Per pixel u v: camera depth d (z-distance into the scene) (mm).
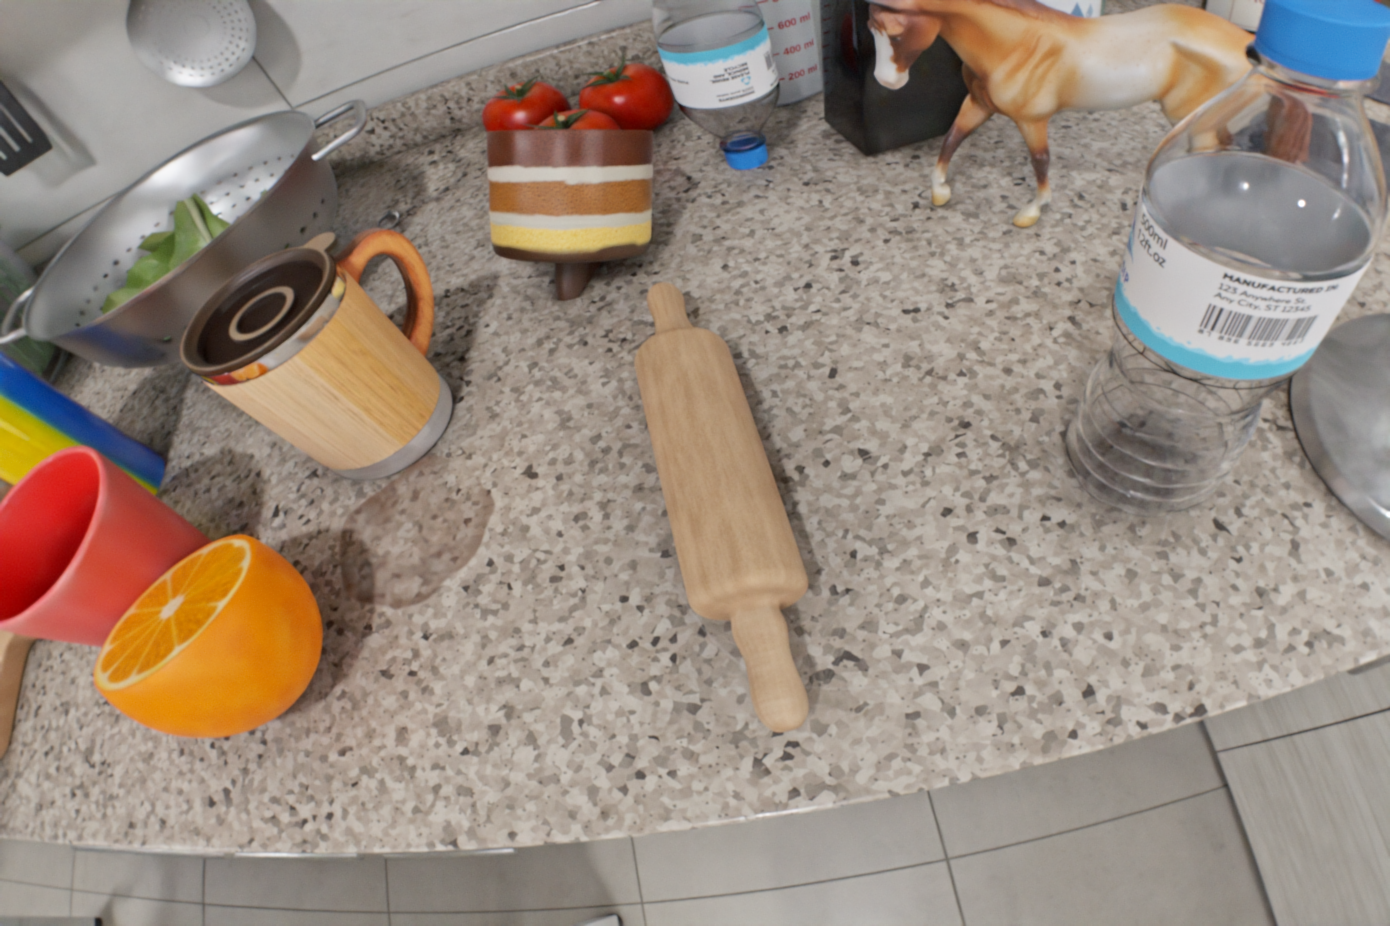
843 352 329
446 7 477
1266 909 732
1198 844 815
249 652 231
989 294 331
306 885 1045
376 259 474
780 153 436
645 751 244
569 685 265
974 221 362
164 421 432
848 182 404
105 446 356
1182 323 161
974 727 224
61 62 424
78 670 324
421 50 506
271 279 303
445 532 321
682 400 280
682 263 391
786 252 378
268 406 281
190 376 454
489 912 976
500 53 523
